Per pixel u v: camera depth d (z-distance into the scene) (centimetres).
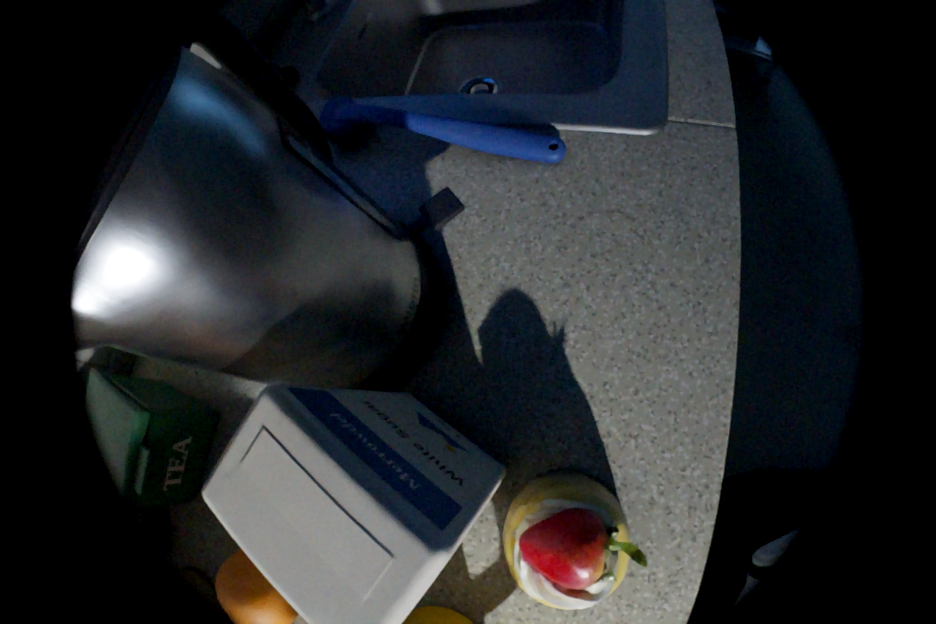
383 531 10.5
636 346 24.1
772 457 89.9
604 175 28.0
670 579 19.8
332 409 14.4
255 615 19.1
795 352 95.3
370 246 18.8
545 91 52.3
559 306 26.1
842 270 96.5
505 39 57.3
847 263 96.4
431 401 26.5
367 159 34.3
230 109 11.1
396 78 55.7
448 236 29.8
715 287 23.8
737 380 97.9
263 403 12.6
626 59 30.3
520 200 29.1
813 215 103.2
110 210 8.0
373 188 33.1
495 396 25.5
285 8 44.9
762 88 118.9
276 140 13.0
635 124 28.1
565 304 26.0
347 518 10.8
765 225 106.8
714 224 24.9
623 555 17.9
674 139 27.4
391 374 26.3
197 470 28.5
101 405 24.1
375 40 49.0
